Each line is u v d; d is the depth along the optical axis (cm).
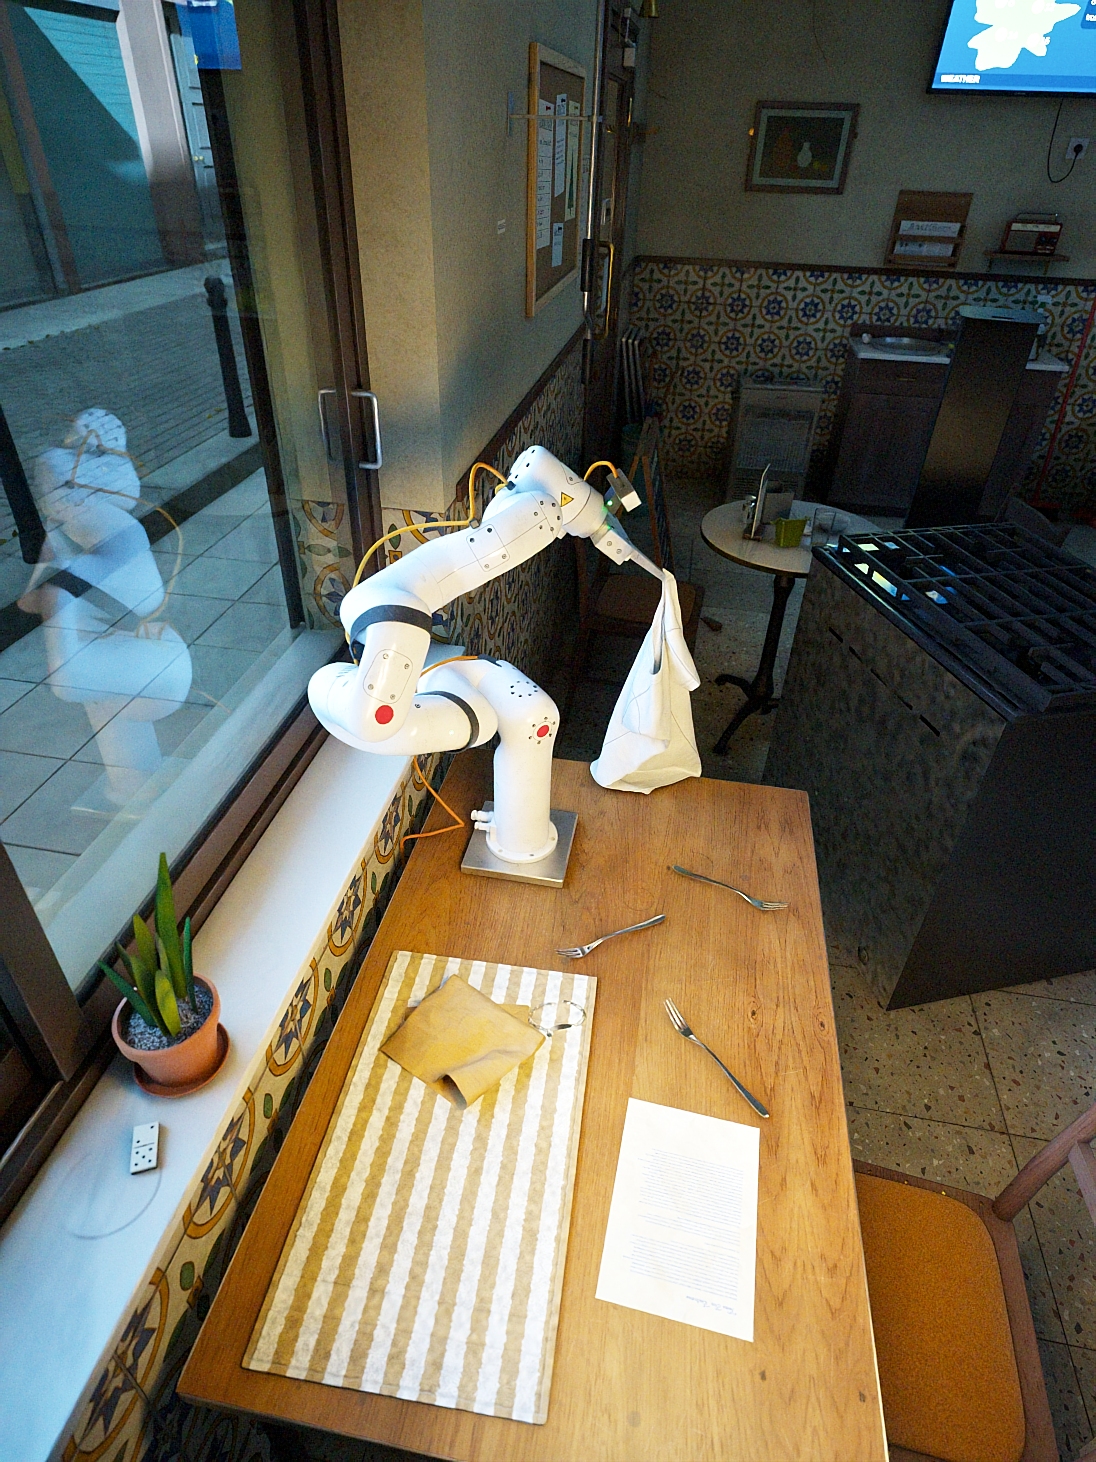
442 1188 100.0
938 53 389.4
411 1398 83.5
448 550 113.2
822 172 432.3
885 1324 114.6
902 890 195.3
